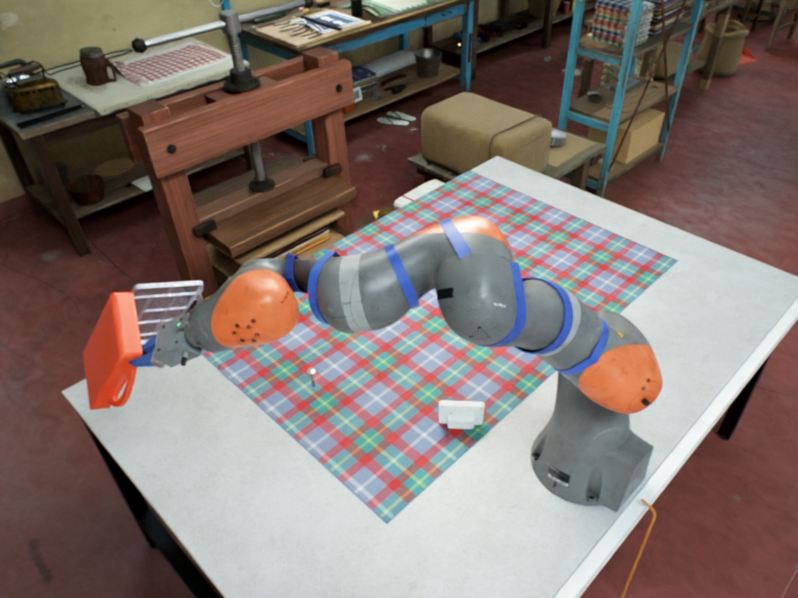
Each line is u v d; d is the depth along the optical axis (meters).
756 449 2.538
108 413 1.697
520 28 5.956
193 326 1.134
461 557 1.374
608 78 4.800
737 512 2.326
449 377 1.778
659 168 4.310
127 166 3.974
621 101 3.560
